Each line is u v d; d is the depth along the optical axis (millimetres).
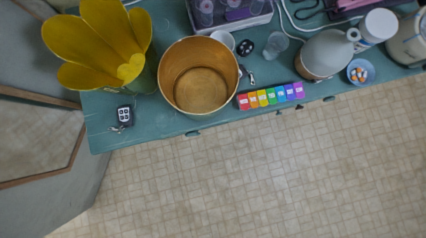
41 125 682
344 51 405
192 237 1243
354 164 1301
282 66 526
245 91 518
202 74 517
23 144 636
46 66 639
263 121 1332
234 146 1311
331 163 1301
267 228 1251
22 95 577
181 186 1279
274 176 1289
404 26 473
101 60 463
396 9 547
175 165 1295
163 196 1271
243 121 1331
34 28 565
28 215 755
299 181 1286
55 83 693
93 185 1183
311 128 1328
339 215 1263
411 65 500
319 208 1267
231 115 510
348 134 1324
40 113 663
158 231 1246
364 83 509
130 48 502
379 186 1285
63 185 906
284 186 1282
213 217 1258
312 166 1298
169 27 538
